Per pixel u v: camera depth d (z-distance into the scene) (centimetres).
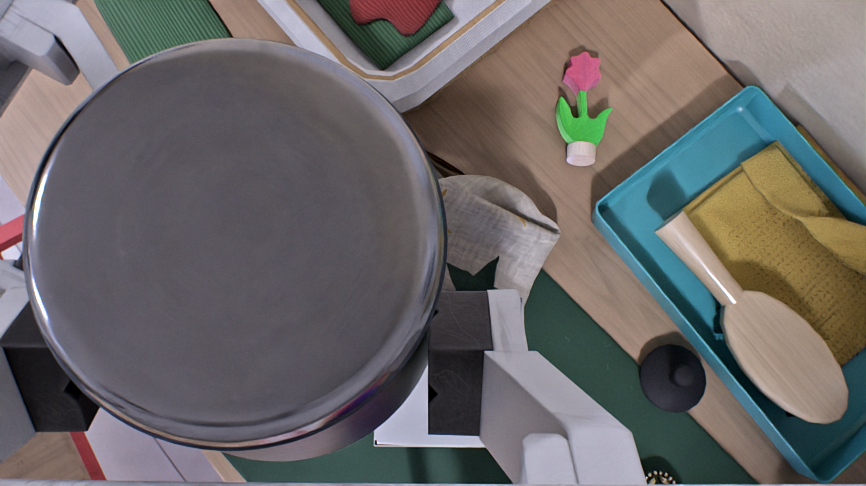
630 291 52.1
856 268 50.1
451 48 46.5
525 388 10.0
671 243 48.4
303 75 8.1
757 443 50.0
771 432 48.3
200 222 7.7
